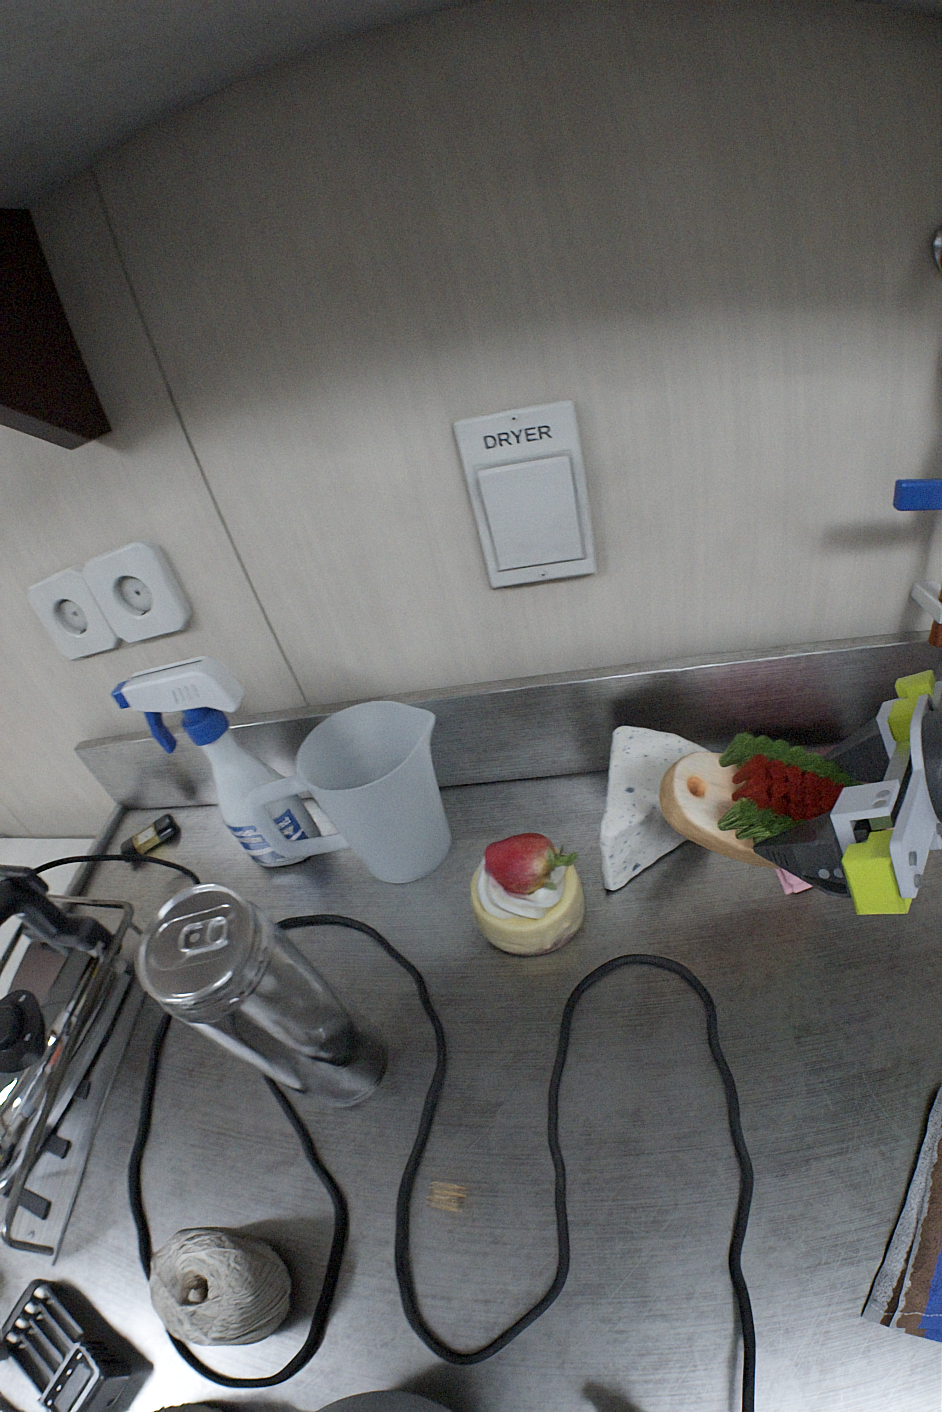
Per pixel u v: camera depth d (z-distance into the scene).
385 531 0.375
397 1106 0.293
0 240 0.200
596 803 0.448
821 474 0.310
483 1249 0.217
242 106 0.188
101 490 0.360
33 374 0.251
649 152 0.200
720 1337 0.151
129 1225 0.238
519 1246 0.215
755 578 0.368
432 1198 0.241
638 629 0.407
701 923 0.343
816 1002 0.276
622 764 0.383
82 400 0.296
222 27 0.122
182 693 0.364
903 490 0.245
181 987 0.196
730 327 0.261
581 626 0.411
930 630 0.359
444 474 0.345
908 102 0.135
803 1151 0.214
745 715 0.420
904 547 0.331
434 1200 0.244
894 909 0.174
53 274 0.249
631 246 0.239
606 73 0.170
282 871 0.467
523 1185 0.242
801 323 0.250
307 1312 0.196
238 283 0.266
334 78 0.180
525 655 0.432
